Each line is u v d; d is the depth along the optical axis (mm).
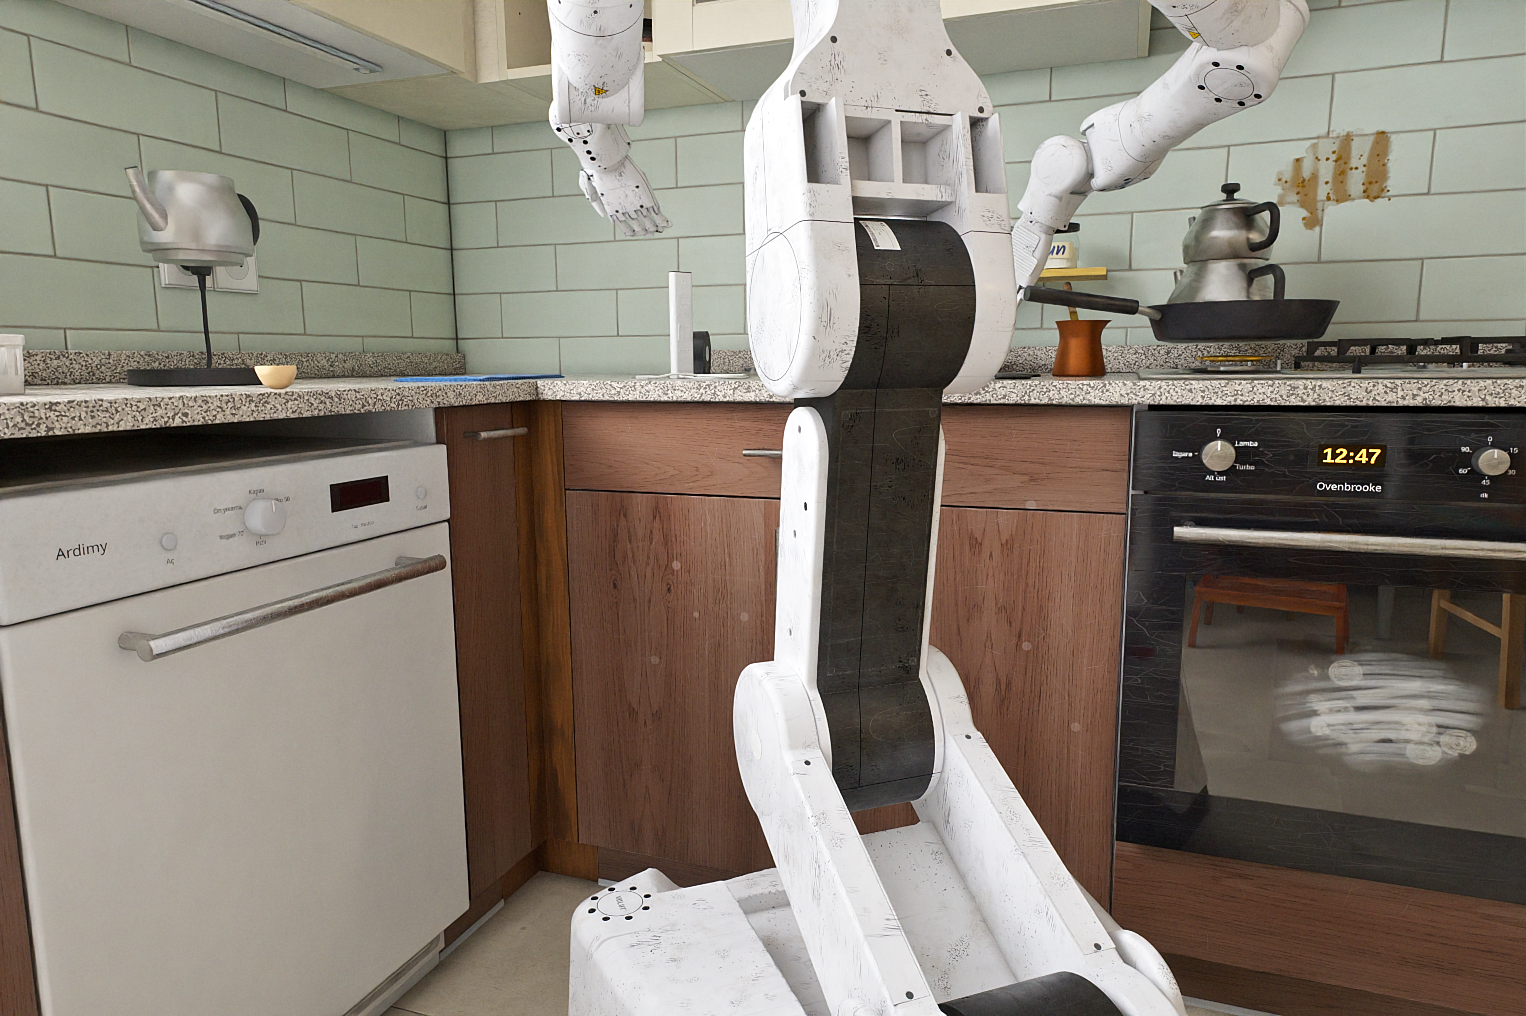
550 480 1590
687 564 1523
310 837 1180
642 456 1523
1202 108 1095
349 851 1242
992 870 871
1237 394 1189
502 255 2226
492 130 2191
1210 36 983
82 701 913
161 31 1555
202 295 1626
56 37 1432
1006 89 1808
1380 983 1265
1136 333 1791
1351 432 1162
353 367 1969
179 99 1616
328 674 1195
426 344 2203
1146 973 758
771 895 1123
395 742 1312
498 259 2231
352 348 1994
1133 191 1759
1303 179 1662
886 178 833
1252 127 1682
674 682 1561
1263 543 1158
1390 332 1655
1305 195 1664
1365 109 1623
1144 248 1766
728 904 995
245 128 1736
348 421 1443
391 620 1294
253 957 1110
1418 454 1142
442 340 2253
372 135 2024
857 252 788
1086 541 1311
